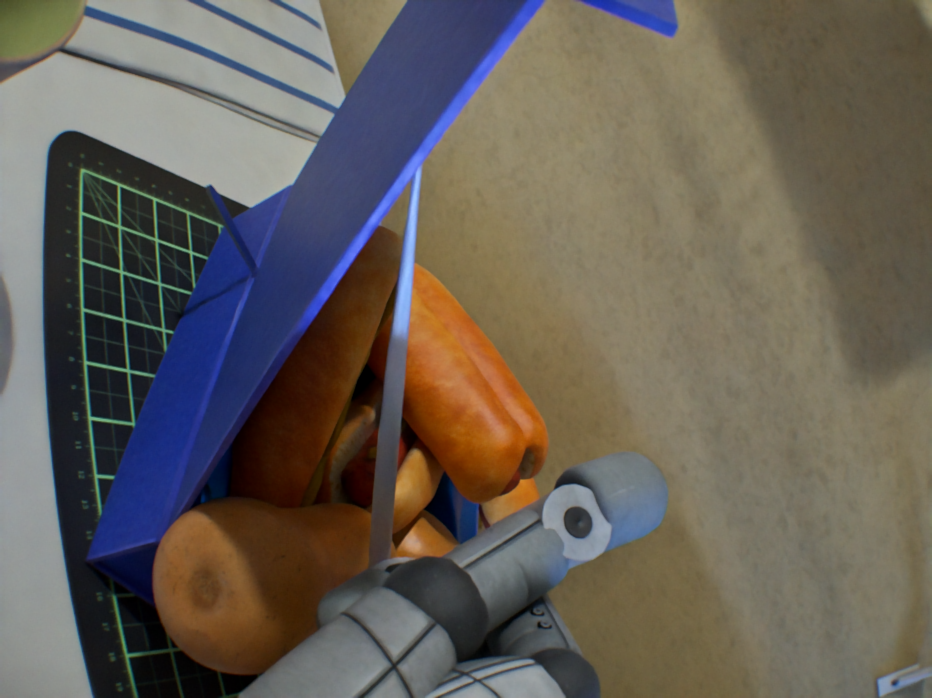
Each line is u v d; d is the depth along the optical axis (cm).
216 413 24.9
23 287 28.8
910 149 52.2
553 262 64.9
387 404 20.3
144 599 28.8
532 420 37.9
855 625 52.9
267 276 29.3
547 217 65.2
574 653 16.5
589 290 63.5
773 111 57.1
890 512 52.4
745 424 57.7
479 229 67.9
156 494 27.0
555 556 17.9
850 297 54.4
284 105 53.4
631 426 61.6
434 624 15.6
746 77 58.1
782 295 56.8
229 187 45.0
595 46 63.7
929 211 51.6
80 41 35.2
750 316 57.8
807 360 55.8
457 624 16.0
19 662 22.3
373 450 35.1
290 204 35.5
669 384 60.4
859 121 54.0
